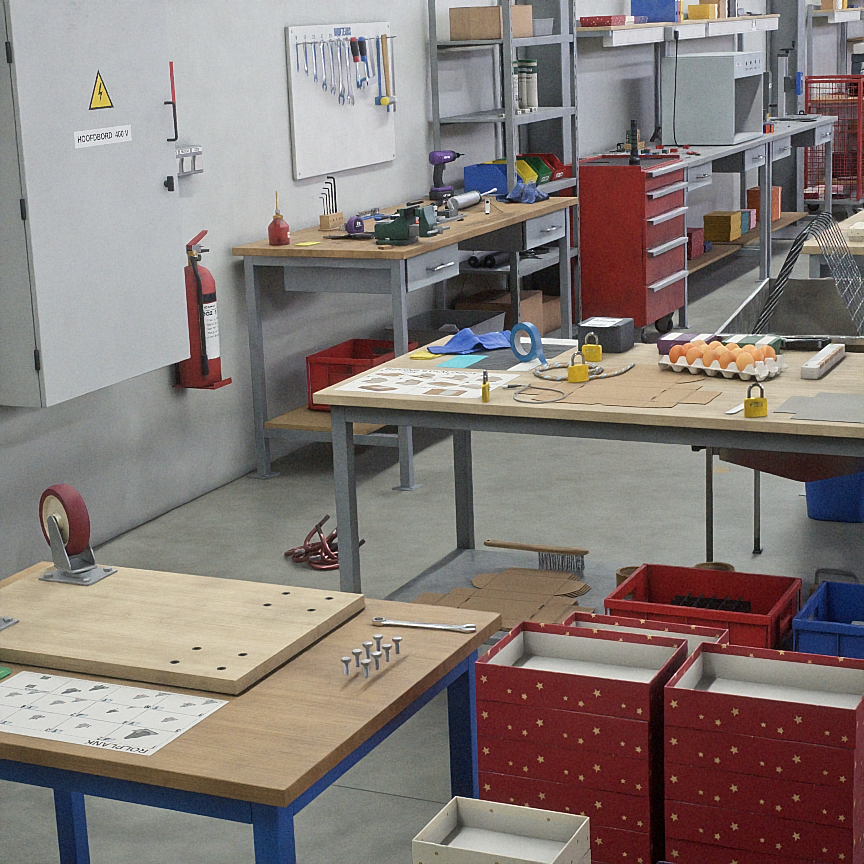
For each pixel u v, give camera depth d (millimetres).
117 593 2929
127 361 5705
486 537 6003
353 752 2450
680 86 10459
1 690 2585
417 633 2753
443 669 2636
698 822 2298
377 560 5799
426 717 4493
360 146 7613
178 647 2664
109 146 5545
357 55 7431
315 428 6757
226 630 2730
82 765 2347
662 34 10262
